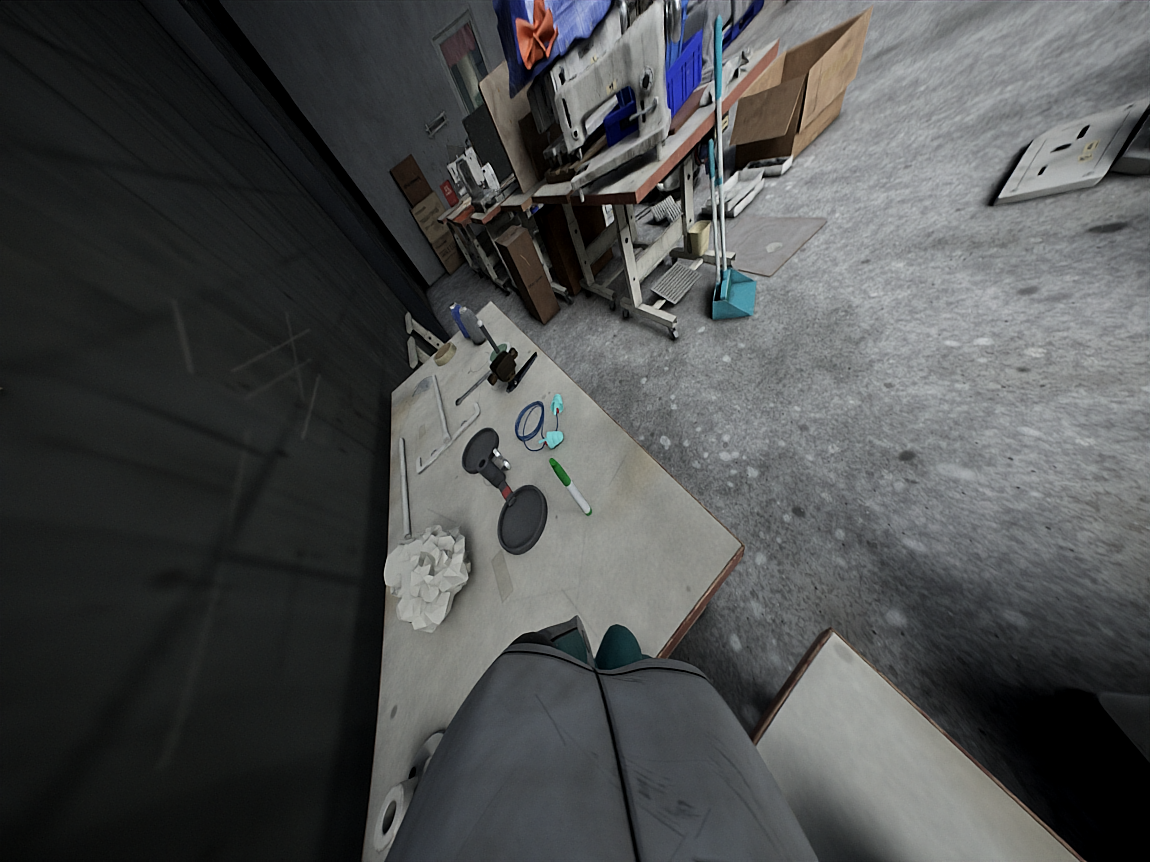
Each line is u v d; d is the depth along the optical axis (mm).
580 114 1142
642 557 357
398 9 4241
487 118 2830
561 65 1380
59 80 794
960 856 200
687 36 4622
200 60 1797
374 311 1687
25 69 738
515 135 1956
